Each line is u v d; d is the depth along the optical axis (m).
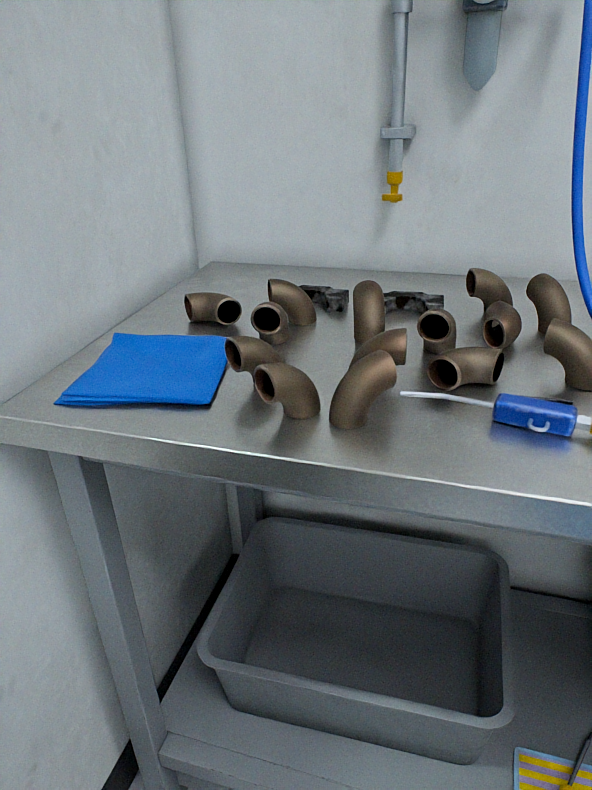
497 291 0.867
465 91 0.934
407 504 0.569
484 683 1.091
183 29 1.016
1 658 0.800
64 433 0.665
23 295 0.764
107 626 0.895
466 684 1.137
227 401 0.693
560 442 0.594
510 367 0.741
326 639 1.238
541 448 0.586
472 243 1.039
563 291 0.815
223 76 1.032
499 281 0.867
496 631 1.080
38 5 0.733
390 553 1.265
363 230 1.086
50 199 0.791
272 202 1.112
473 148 0.969
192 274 1.128
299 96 1.011
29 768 0.882
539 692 1.121
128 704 0.986
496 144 0.956
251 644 1.232
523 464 0.564
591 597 1.318
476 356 0.683
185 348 0.807
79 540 0.816
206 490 1.385
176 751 1.050
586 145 0.920
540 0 0.854
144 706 0.984
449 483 0.544
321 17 0.946
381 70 0.956
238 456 0.604
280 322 0.780
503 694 0.939
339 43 0.955
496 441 0.599
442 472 0.558
